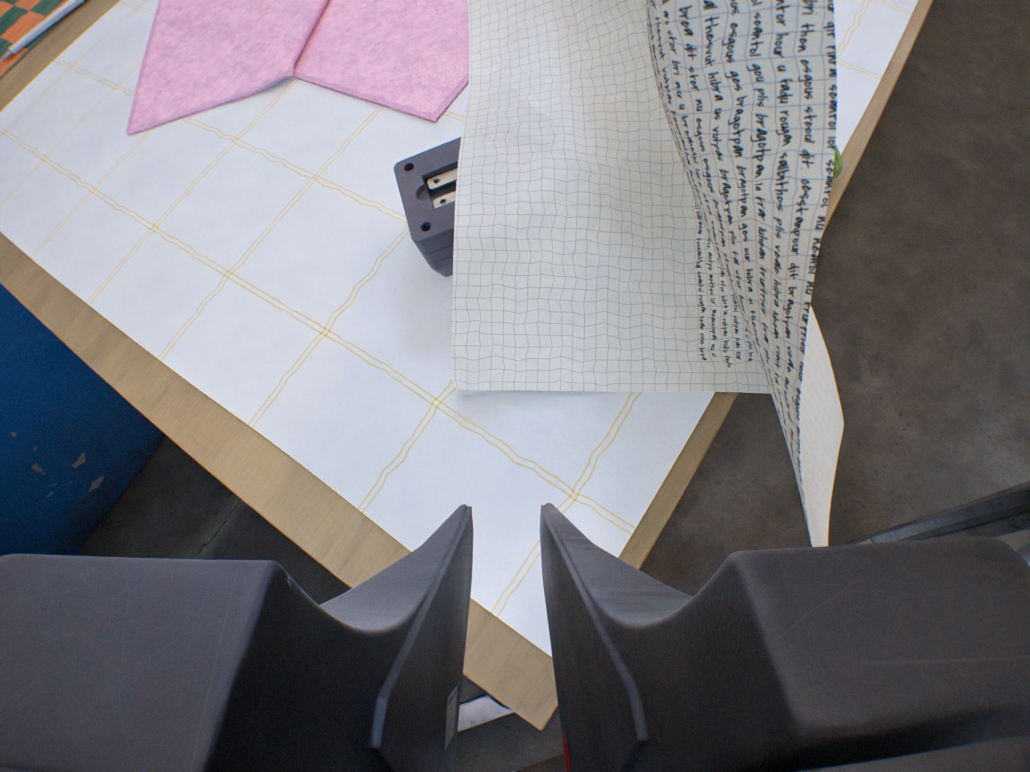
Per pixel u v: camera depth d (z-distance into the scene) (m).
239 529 1.103
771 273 0.126
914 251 1.149
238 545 1.092
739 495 1.016
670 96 0.131
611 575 0.087
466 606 0.126
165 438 1.198
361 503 0.243
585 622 0.078
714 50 0.116
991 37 1.357
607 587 0.081
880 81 0.297
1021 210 1.155
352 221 0.300
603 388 0.247
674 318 0.251
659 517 0.227
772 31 0.111
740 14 0.111
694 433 0.238
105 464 1.089
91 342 0.295
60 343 0.895
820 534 0.184
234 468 0.257
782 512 0.995
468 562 0.128
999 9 1.396
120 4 0.424
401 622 0.064
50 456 0.971
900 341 1.081
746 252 0.132
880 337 1.090
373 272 0.286
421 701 0.071
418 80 0.331
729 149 0.123
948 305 1.096
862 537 0.909
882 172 1.230
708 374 0.244
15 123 0.383
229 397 0.270
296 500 0.248
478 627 0.220
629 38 0.247
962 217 1.165
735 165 0.124
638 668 0.054
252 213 0.311
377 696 0.053
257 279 0.294
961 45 1.354
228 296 0.292
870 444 1.018
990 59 1.327
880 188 1.215
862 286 1.134
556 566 0.108
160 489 1.156
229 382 0.273
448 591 0.096
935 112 1.278
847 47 0.308
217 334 0.284
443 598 0.090
